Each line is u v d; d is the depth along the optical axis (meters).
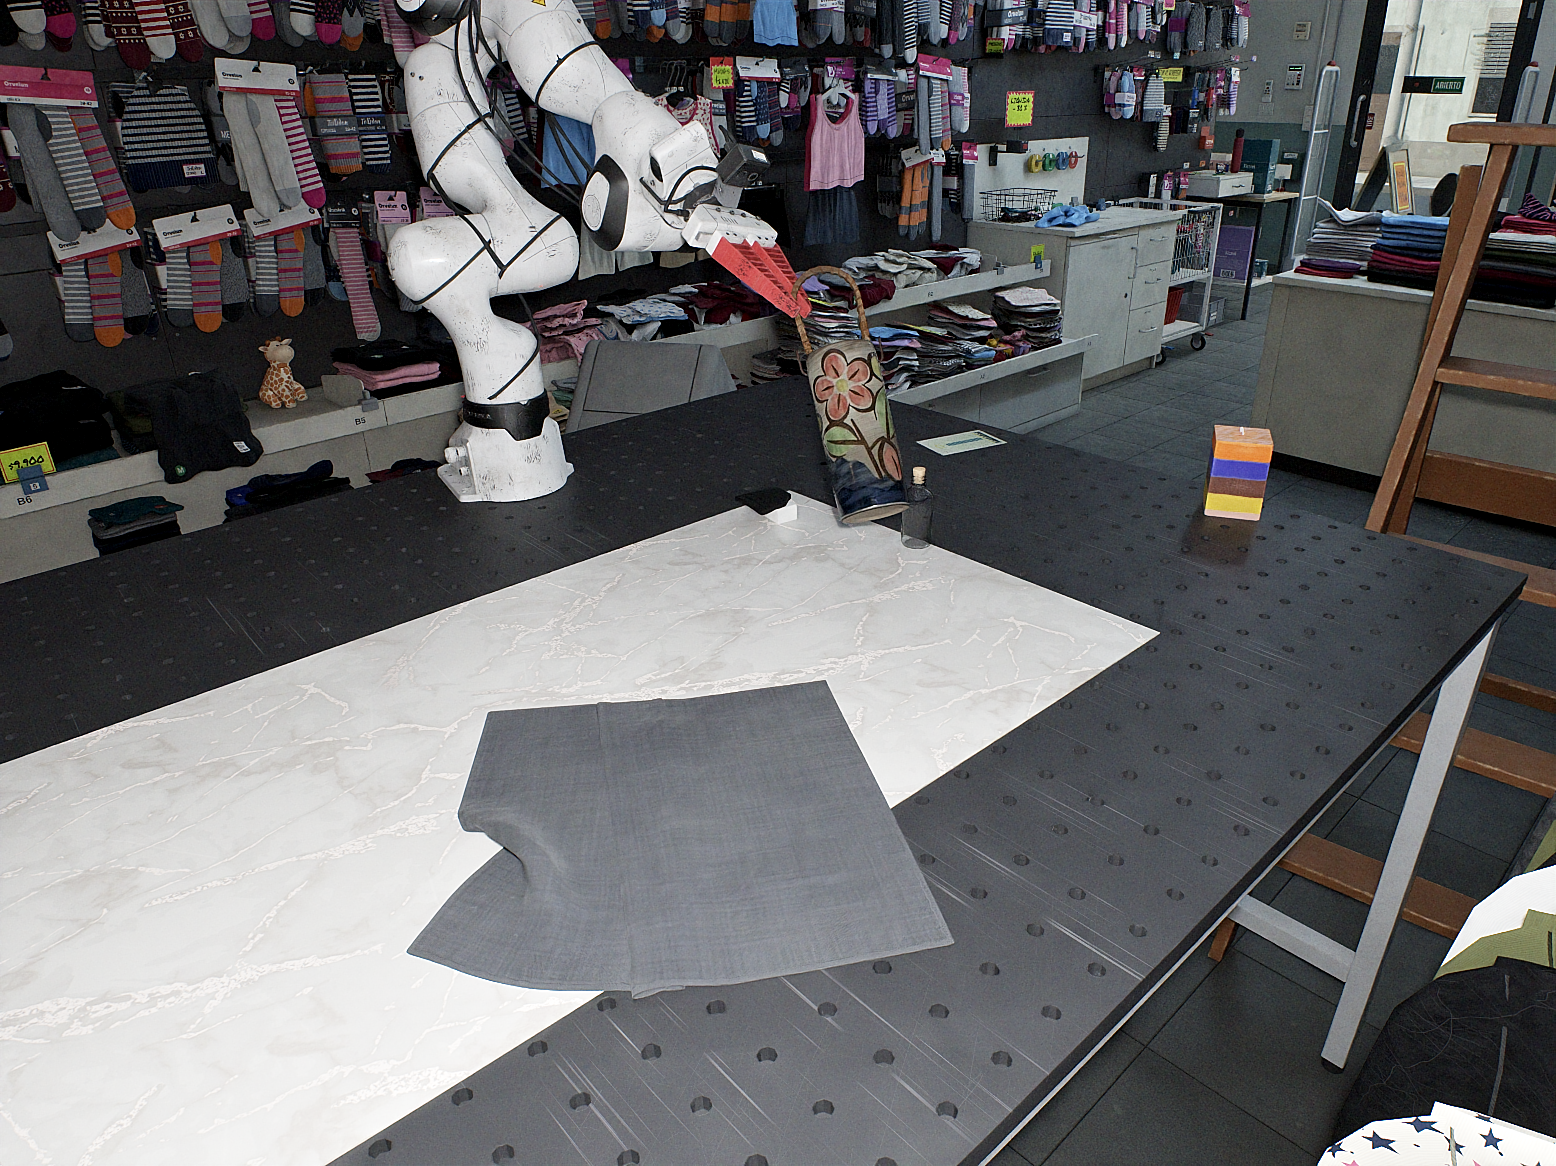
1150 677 0.998
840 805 0.827
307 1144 0.563
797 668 1.024
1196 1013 1.670
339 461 2.850
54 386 2.283
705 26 3.366
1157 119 5.435
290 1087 0.596
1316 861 1.647
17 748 0.921
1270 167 6.074
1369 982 1.458
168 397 2.319
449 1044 0.624
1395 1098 0.613
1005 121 4.567
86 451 2.290
